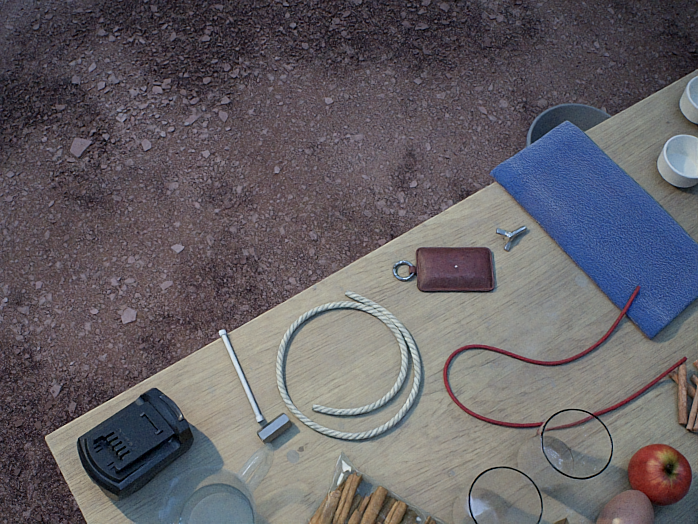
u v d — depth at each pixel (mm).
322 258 1857
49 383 1751
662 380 827
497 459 799
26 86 2067
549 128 1708
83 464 750
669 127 949
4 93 2057
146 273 1848
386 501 779
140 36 2122
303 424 816
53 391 1737
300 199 1919
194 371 840
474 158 1953
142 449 743
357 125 1995
